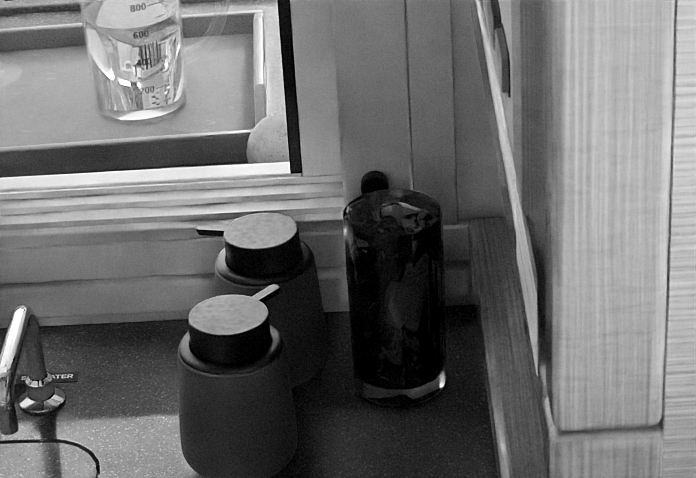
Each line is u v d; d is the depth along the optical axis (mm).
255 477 1374
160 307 1576
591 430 761
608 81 681
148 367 1540
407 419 1459
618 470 763
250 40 2072
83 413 1488
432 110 1501
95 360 1553
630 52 675
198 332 1338
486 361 1366
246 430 1354
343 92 1488
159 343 1570
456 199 1541
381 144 1510
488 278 1454
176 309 1578
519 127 774
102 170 1838
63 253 1559
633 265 718
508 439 1274
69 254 1560
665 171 700
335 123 1579
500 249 1491
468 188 1547
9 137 1899
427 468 1404
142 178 1608
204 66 2020
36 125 1919
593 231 711
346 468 1409
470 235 1520
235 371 1335
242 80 1984
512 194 937
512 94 770
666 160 698
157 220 1556
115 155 1831
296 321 1458
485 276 1457
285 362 1366
